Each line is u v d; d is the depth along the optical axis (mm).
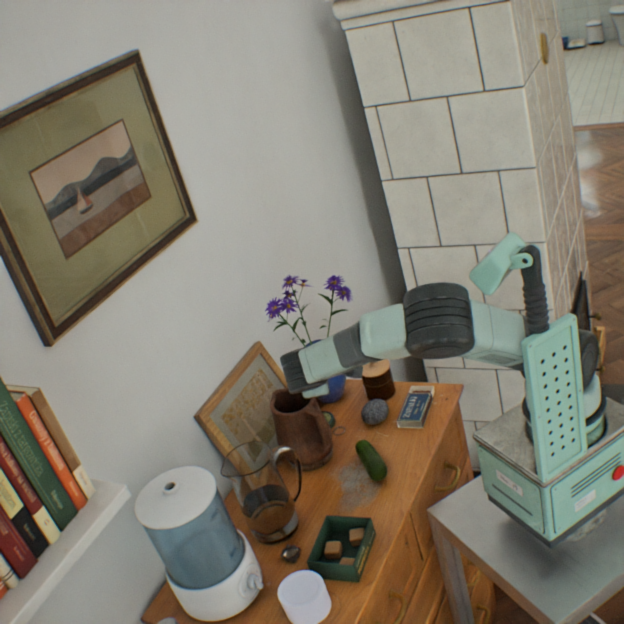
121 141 1404
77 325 1333
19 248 1186
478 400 2543
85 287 1326
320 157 2168
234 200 1780
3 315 1184
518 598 1355
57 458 1016
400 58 1999
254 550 1530
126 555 1437
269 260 1920
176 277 1587
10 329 1196
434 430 1720
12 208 1176
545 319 1111
